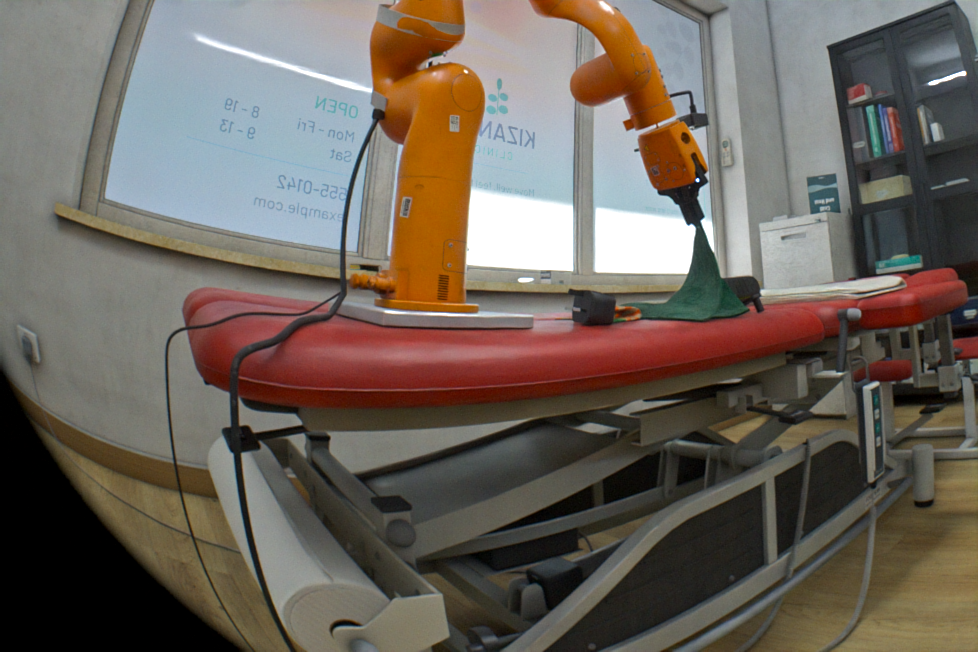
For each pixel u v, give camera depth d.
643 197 2.735
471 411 0.464
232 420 0.265
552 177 2.361
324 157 1.651
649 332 0.639
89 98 0.976
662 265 2.669
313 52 1.733
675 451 1.020
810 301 1.149
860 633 0.573
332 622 0.248
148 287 0.959
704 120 0.993
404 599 0.301
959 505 1.047
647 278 2.531
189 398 0.919
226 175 1.378
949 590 0.644
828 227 2.626
